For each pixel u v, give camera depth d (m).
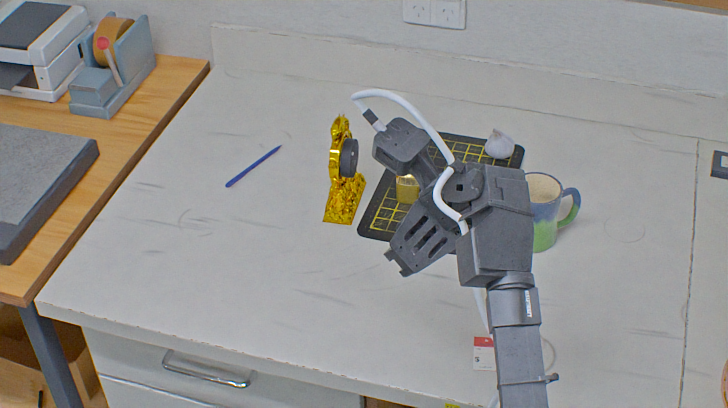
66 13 1.830
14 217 1.485
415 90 1.775
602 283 1.378
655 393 1.217
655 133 1.657
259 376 1.399
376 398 1.376
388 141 0.959
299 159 1.638
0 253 1.439
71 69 1.838
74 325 2.178
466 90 1.738
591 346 1.286
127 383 1.536
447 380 1.254
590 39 1.613
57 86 1.806
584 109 1.682
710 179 1.552
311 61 1.808
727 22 1.507
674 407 1.197
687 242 1.437
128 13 1.899
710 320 1.310
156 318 1.362
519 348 0.833
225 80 1.844
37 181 1.554
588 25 1.597
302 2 1.754
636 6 1.545
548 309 1.344
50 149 1.623
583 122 1.690
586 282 1.381
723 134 1.618
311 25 1.780
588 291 1.367
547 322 1.325
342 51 1.771
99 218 1.539
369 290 1.389
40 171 1.575
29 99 1.829
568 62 1.655
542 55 1.664
